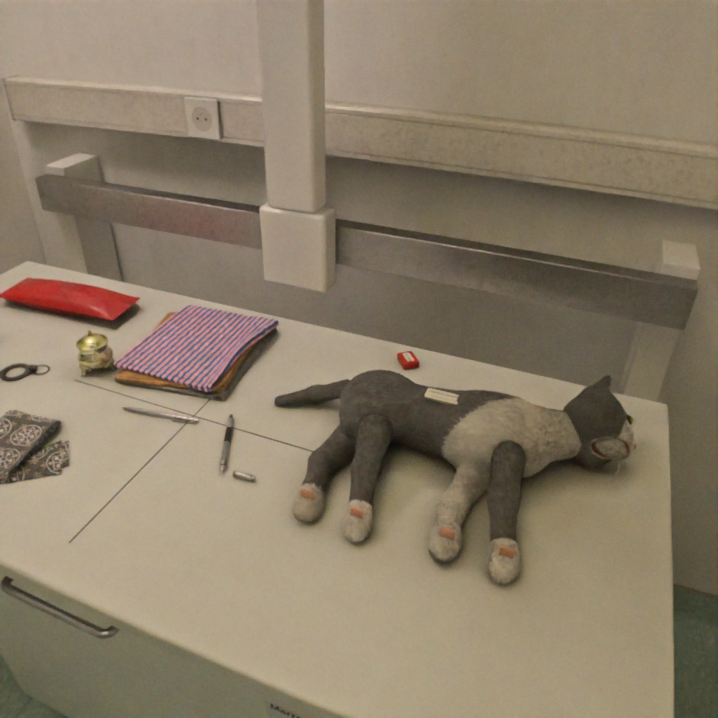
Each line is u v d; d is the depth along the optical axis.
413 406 0.886
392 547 0.777
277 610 0.699
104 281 1.382
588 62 1.032
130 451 0.916
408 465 0.902
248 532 0.793
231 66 1.280
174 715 1.056
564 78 1.058
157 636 0.671
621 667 0.643
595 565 0.756
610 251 1.180
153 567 0.744
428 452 0.895
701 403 1.265
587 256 1.203
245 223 1.275
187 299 1.316
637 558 0.765
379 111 1.166
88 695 1.185
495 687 0.626
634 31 0.982
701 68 0.972
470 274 1.142
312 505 0.797
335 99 1.233
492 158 1.129
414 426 0.881
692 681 1.425
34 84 1.437
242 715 0.941
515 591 0.724
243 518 0.813
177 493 0.847
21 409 0.994
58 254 1.776
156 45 1.319
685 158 1.007
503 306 1.327
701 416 1.279
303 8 0.951
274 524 0.805
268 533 0.792
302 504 0.796
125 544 0.772
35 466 0.873
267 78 1.033
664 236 1.128
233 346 1.114
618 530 0.803
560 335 1.310
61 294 1.234
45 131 1.560
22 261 1.731
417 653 0.657
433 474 0.887
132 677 1.037
